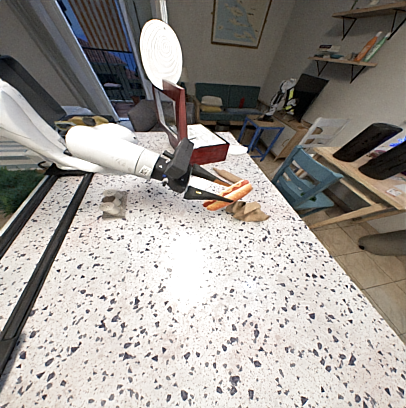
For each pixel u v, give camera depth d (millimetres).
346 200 1523
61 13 1557
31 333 253
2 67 952
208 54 2033
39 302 282
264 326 283
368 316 307
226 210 468
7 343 227
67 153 247
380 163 744
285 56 1972
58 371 227
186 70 2049
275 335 275
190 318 283
